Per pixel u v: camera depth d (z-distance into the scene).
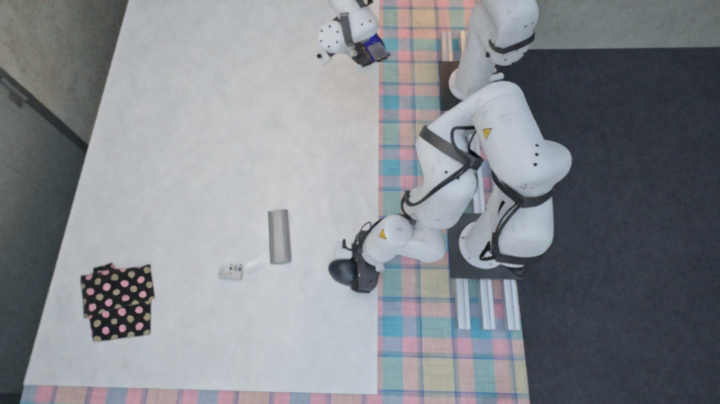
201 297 1.214
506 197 0.837
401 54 1.503
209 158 1.369
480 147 1.370
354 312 1.193
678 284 2.056
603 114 2.393
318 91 1.453
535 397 1.891
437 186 0.736
